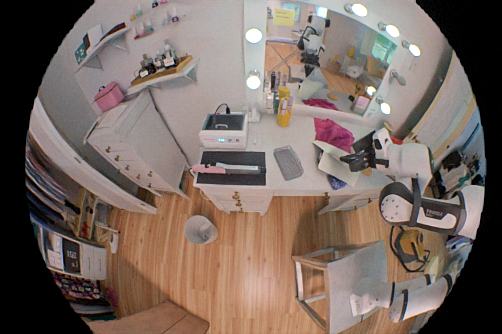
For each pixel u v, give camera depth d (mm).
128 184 1175
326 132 686
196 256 1041
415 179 193
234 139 596
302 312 771
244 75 600
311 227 1185
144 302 684
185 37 398
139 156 597
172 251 1040
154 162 736
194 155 1216
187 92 669
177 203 1278
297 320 727
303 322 706
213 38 425
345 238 1109
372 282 338
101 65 332
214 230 1022
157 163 767
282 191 582
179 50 449
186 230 945
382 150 280
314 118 781
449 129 846
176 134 971
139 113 552
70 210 573
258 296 880
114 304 463
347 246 783
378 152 295
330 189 565
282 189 567
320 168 568
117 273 775
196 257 1036
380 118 707
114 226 1063
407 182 199
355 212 1234
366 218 1190
